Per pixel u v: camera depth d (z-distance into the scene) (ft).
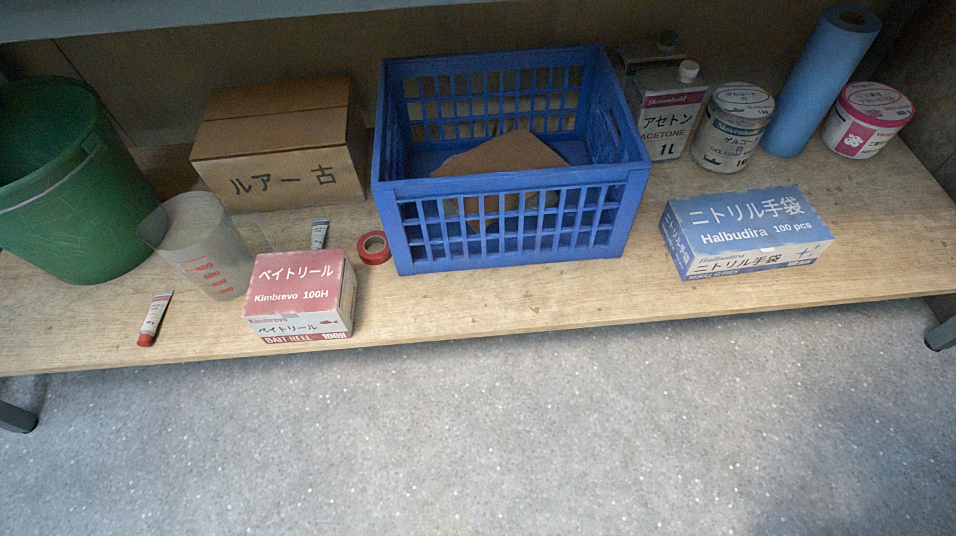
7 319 2.618
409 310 2.579
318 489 2.682
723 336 3.142
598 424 2.844
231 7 1.003
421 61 2.690
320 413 2.931
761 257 2.533
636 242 2.793
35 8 0.967
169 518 2.614
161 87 3.264
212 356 2.478
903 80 3.255
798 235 2.502
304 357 3.147
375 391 3.001
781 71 3.568
